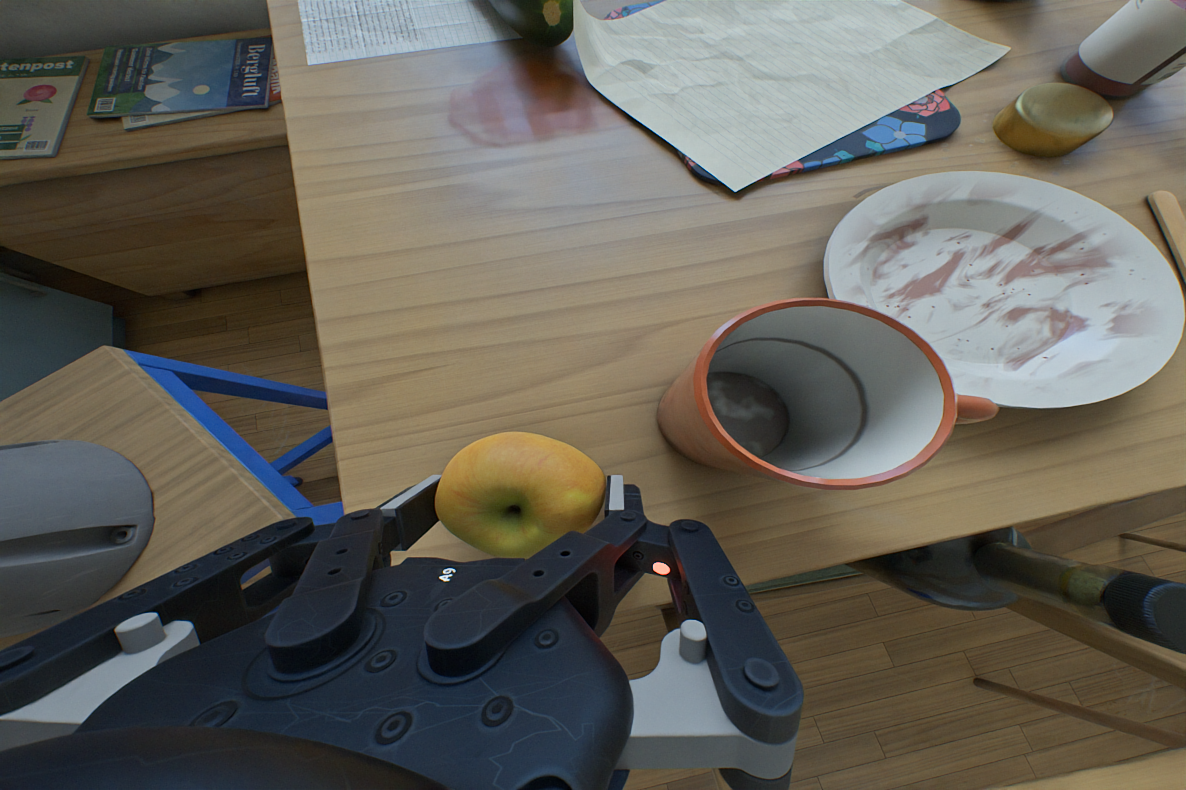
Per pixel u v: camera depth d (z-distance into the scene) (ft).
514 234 0.743
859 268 0.664
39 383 1.248
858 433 0.434
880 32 0.873
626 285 0.715
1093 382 0.601
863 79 0.835
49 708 0.183
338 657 0.191
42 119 2.011
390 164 0.786
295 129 0.809
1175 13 0.696
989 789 0.689
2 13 2.017
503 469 0.405
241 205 2.478
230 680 0.181
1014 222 0.715
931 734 2.547
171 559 1.109
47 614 1.004
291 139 0.802
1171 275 0.645
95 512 1.034
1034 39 0.894
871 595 2.769
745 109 0.810
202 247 2.776
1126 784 0.659
